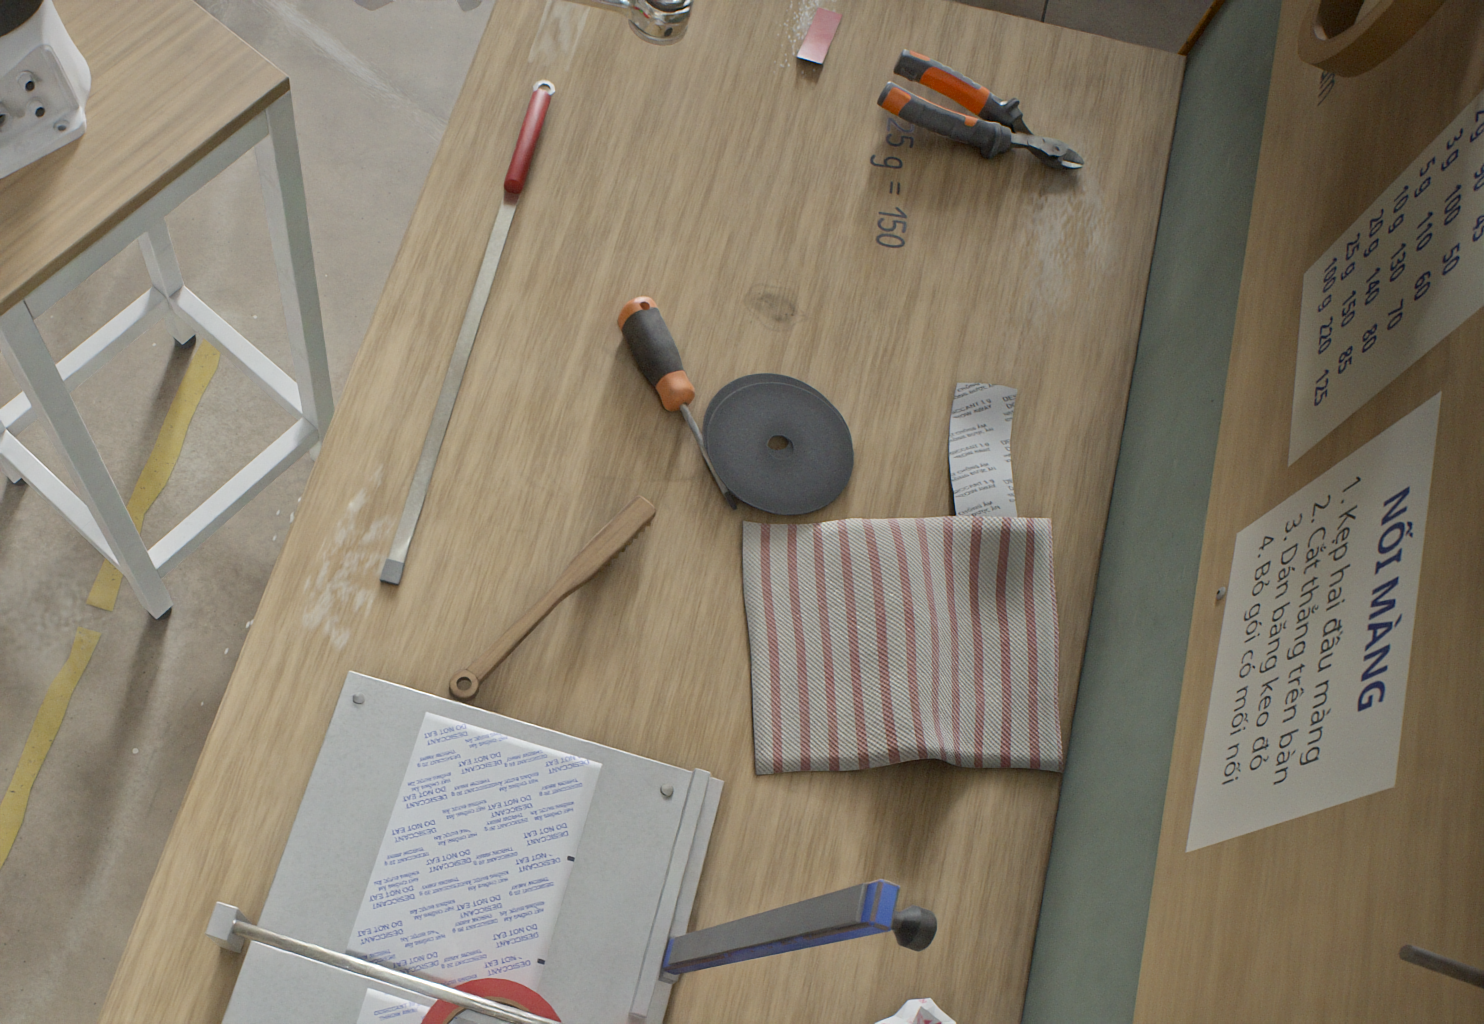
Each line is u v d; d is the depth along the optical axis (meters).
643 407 0.975
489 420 0.971
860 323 0.997
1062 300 1.004
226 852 0.869
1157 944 0.663
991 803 0.879
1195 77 1.047
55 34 1.136
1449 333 0.570
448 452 0.963
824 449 0.957
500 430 0.969
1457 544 0.523
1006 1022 0.833
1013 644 0.909
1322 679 0.587
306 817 0.864
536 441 0.966
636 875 0.851
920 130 1.055
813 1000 0.838
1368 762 0.537
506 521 0.945
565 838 0.858
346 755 0.877
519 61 1.078
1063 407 0.974
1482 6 0.625
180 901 0.859
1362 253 0.666
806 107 1.062
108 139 1.193
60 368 1.817
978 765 0.883
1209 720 0.678
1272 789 0.601
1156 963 0.658
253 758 0.890
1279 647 0.631
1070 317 0.999
